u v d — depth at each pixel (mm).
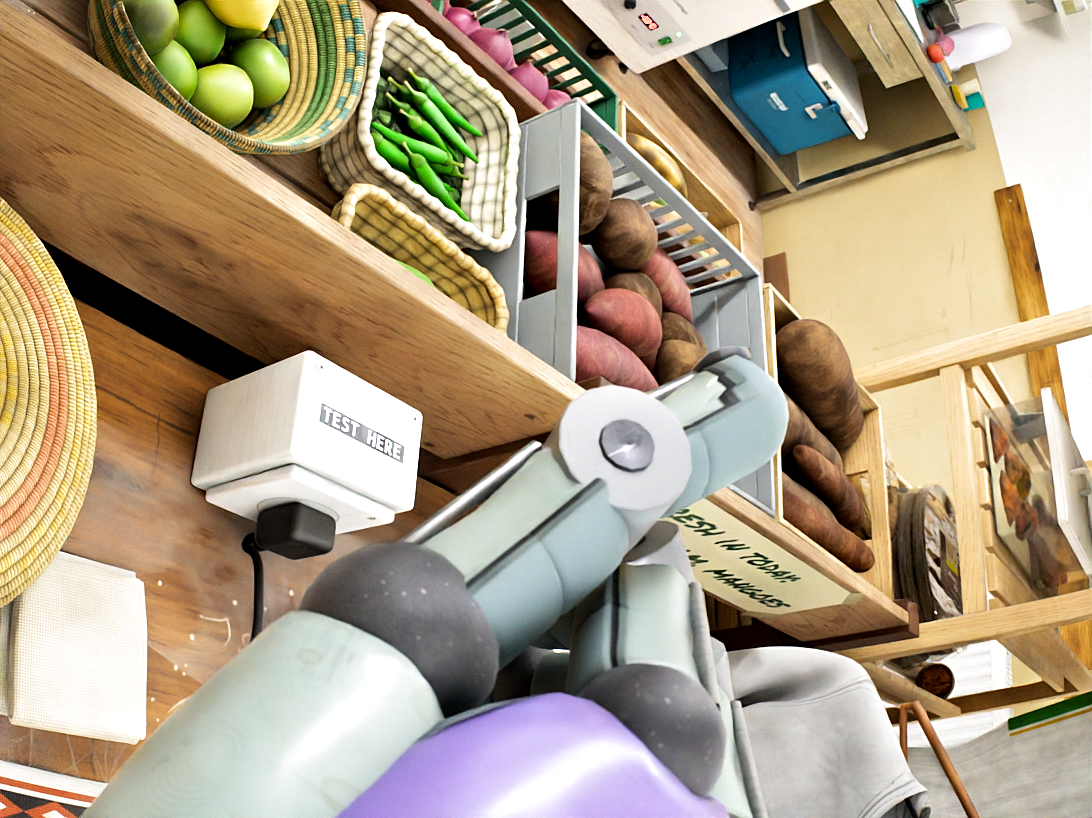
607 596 131
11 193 564
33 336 470
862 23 2941
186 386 660
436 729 100
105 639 534
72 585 528
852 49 3750
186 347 1429
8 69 468
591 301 964
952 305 3292
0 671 491
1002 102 3436
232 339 715
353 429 632
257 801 87
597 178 958
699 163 3556
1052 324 1430
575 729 99
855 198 3679
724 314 1224
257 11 693
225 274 642
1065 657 1460
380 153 858
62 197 569
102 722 517
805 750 1040
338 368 634
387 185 823
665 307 1150
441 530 125
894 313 3415
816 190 3708
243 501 636
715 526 992
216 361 1482
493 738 97
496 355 721
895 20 2898
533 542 117
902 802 972
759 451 140
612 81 3171
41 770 504
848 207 3683
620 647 117
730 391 140
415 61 906
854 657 1432
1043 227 3179
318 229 602
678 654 118
